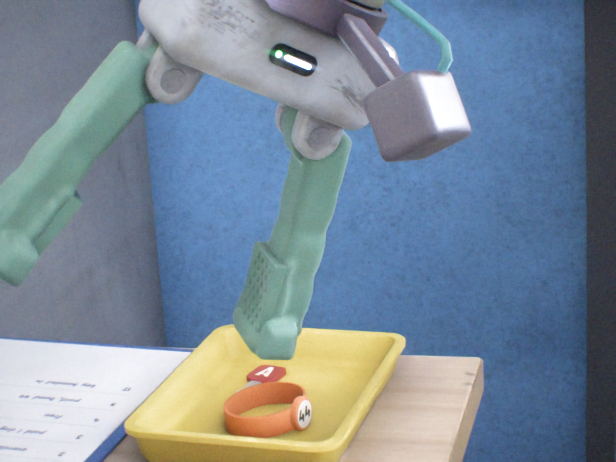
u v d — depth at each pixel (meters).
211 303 1.971
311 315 1.942
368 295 1.914
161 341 1.986
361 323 1.929
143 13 0.523
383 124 0.474
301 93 0.522
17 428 1.100
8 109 1.509
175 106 1.895
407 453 1.031
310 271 0.578
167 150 1.917
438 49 1.791
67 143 0.514
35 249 0.525
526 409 1.912
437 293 1.891
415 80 0.465
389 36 1.801
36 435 1.086
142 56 0.511
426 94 0.466
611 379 1.408
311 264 0.576
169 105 1.896
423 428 1.068
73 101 0.521
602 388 1.413
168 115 1.901
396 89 0.469
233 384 1.157
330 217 0.570
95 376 1.189
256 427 1.051
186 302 1.979
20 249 0.517
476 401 1.154
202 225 1.938
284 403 1.117
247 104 1.871
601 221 1.362
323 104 0.528
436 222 1.861
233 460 1.013
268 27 0.505
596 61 1.316
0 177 1.494
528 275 1.855
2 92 1.494
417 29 1.790
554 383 1.892
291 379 1.160
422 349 1.920
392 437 1.057
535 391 1.901
